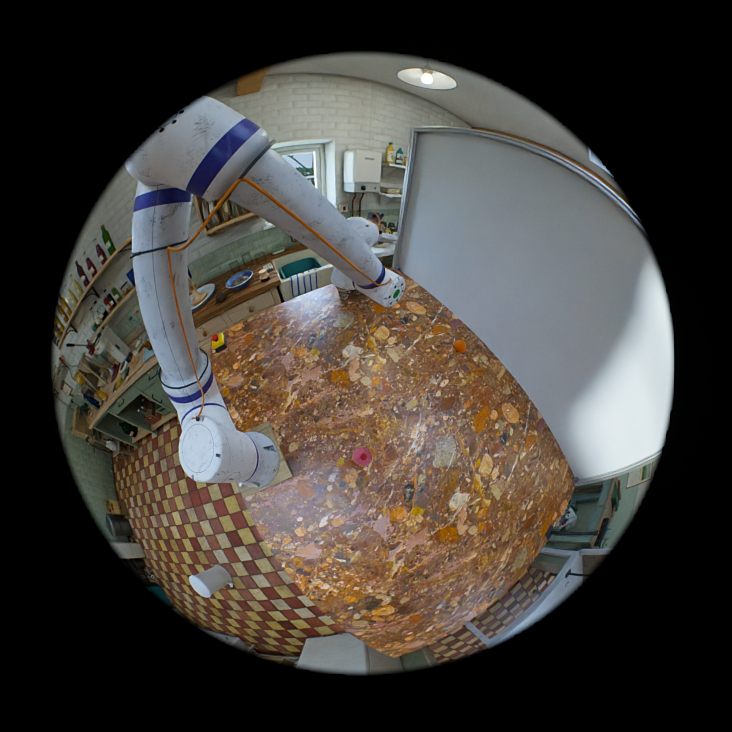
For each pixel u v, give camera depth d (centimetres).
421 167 53.8
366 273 37.2
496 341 76.3
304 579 28.9
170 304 18.9
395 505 46.5
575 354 38.9
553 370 51.0
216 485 103.5
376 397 66.8
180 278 18.9
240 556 70.1
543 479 44.5
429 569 31.9
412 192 69.4
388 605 23.0
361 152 73.8
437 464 53.8
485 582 22.9
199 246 84.3
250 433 50.1
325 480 50.4
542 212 27.1
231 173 8.0
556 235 27.7
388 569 33.1
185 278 20.6
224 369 69.8
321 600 23.7
